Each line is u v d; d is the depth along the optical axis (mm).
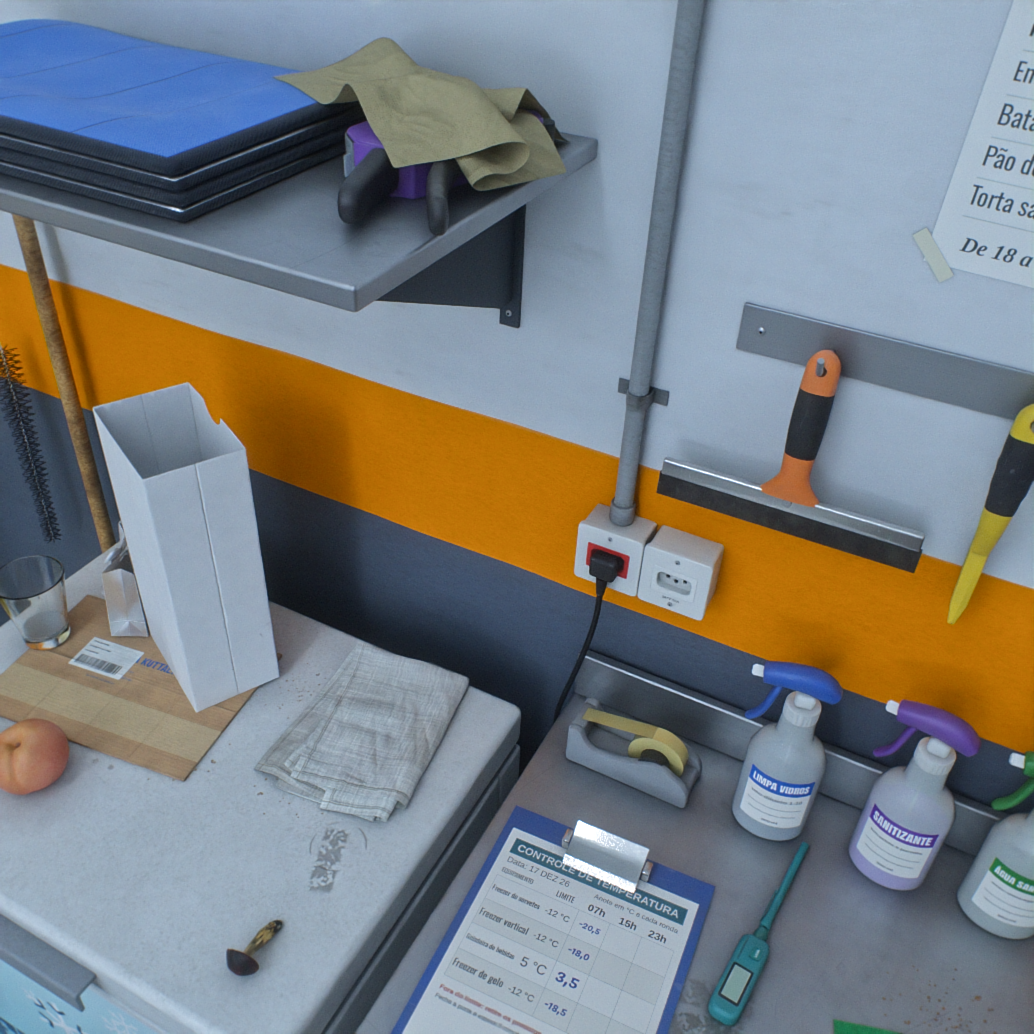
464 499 1175
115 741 1130
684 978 949
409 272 647
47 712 1159
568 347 992
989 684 973
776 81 771
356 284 600
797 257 837
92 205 682
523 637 1258
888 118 748
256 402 1256
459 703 1205
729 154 817
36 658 1226
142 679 1207
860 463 911
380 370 1128
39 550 1731
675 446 996
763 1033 914
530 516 1140
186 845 1031
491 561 1211
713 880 1039
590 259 929
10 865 1004
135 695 1186
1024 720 976
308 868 1017
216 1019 892
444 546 1236
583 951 965
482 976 940
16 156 704
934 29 704
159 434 1128
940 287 796
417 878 1049
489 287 932
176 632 1095
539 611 1218
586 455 1055
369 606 1374
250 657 1173
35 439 1471
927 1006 941
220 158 685
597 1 802
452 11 863
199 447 1168
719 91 795
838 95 756
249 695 1194
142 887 991
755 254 852
